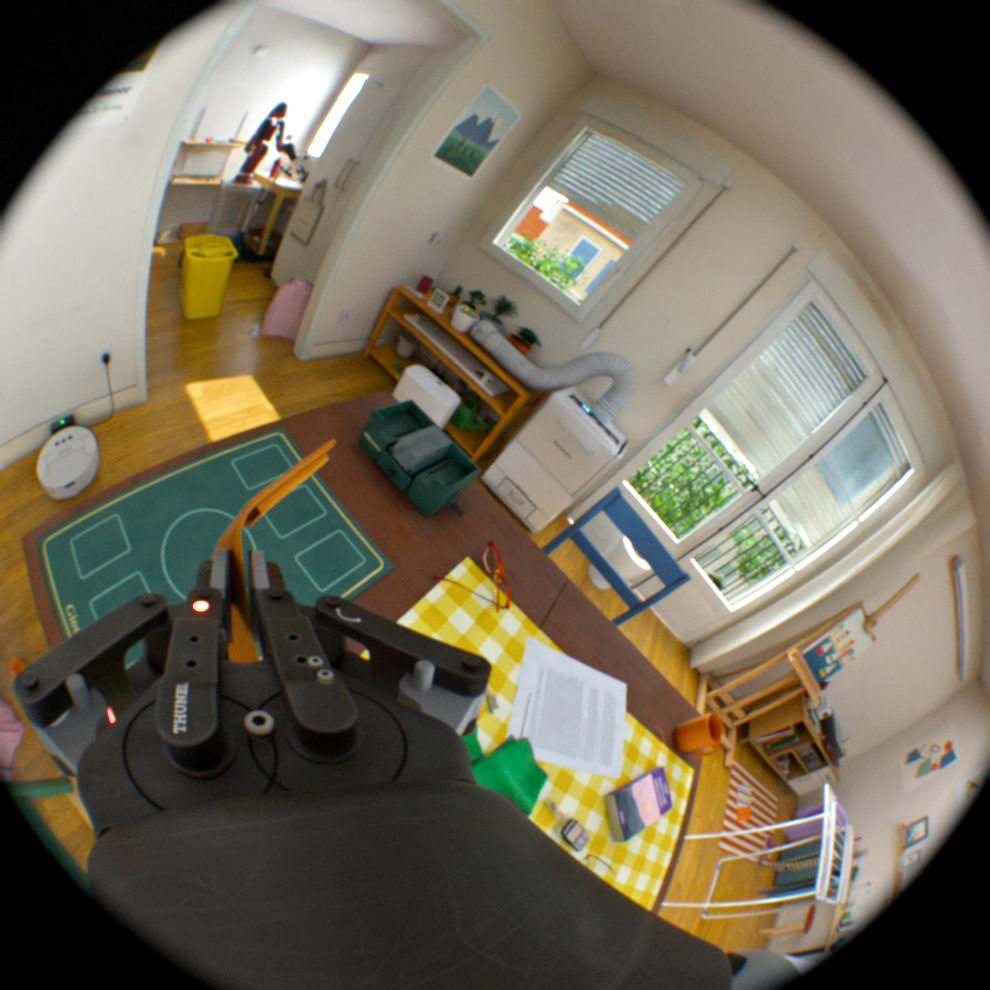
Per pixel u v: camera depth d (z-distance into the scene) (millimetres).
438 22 711
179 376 1210
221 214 1993
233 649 114
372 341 2066
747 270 1233
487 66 734
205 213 1831
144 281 660
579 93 1080
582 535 1059
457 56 642
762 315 1295
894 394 967
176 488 384
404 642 92
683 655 2146
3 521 327
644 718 628
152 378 1097
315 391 1716
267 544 439
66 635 171
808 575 1609
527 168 1500
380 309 1977
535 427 1707
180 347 1288
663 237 1377
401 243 1606
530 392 1799
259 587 97
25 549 157
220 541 134
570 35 607
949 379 584
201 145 1146
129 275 584
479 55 652
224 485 442
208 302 1434
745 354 1399
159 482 368
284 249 1866
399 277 1847
